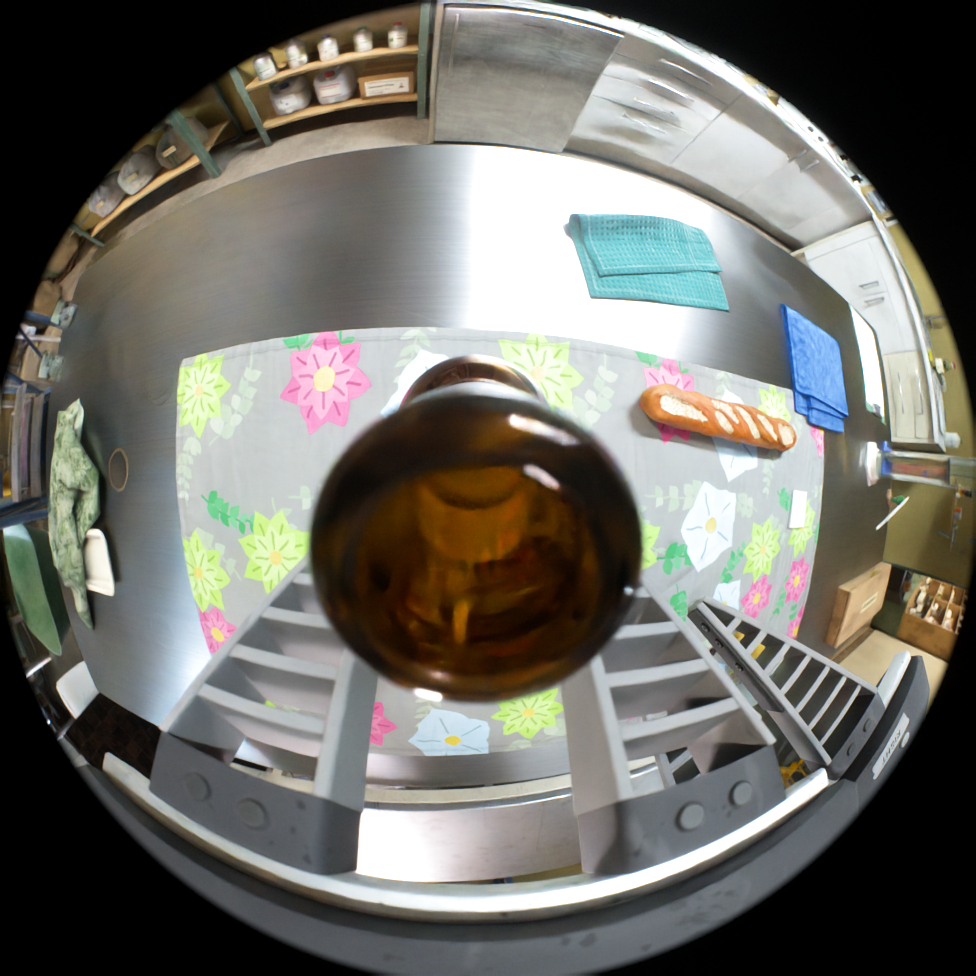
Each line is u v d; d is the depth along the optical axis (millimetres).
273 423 273
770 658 69
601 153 1046
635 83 488
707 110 489
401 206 265
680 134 714
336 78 556
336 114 884
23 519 268
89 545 242
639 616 66
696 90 397
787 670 67
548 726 334
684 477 323
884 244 424
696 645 51
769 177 715
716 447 325
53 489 218
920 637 952
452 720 319
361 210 260
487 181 271
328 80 555
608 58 372
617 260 292
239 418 268
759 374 328
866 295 752
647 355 307
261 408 270
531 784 370
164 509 264
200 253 237
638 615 66
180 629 275
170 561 269
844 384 358
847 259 777
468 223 275
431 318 282
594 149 1025
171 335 245
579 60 417
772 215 995
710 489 329
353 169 251
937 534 623
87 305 201
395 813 315
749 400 327
